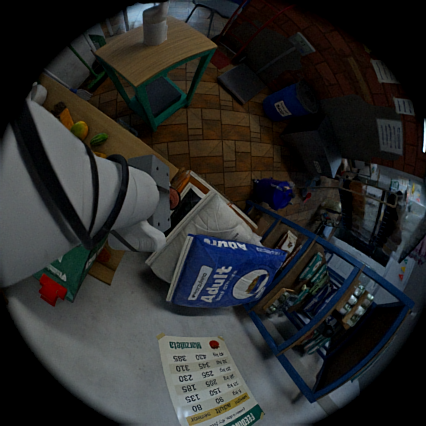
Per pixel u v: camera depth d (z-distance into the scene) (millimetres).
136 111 786
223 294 516
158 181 198
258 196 1541
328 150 1059
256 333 802
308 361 498
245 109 1200
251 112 1233
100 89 593
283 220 1077
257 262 516
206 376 307
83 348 135
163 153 1134
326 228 2365
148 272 730
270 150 1493
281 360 435
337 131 985
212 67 877
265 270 574
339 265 2599
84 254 251
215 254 429
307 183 1874
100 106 690
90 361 115
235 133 1283
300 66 591
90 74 402
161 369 256
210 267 431
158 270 518
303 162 1524
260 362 502
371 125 516
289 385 314
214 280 461
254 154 1446
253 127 1314
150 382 179
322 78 556
